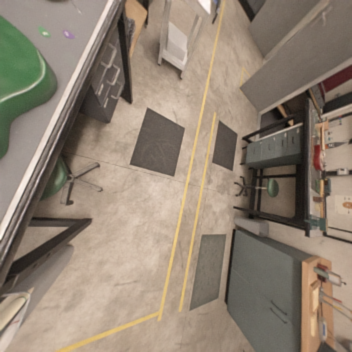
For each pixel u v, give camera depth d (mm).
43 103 251
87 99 470
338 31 1218
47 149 255
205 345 1389
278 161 1509
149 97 1166
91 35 307
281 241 1514
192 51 1098
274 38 2364
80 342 809
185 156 1368
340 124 1226
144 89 1142
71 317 791
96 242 883
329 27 1211
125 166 1017
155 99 1200
